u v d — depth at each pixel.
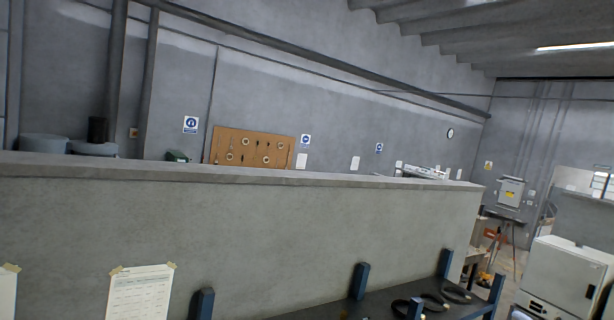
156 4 3.946
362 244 1.896
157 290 1.242
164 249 1.225
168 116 4.482
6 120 2.691
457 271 2.697
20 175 0.929
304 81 5.627
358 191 1.773
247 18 4.811
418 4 5.431
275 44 4.954
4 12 2.693
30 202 0.965
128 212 1.123
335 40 5.810
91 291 1.113
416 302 1.547
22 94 3.584
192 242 1.283
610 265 2.935
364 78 6.413
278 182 1.442
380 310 1.808
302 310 1.671
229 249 1.387
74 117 3.885
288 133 5.675
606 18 4.626
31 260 0.998
